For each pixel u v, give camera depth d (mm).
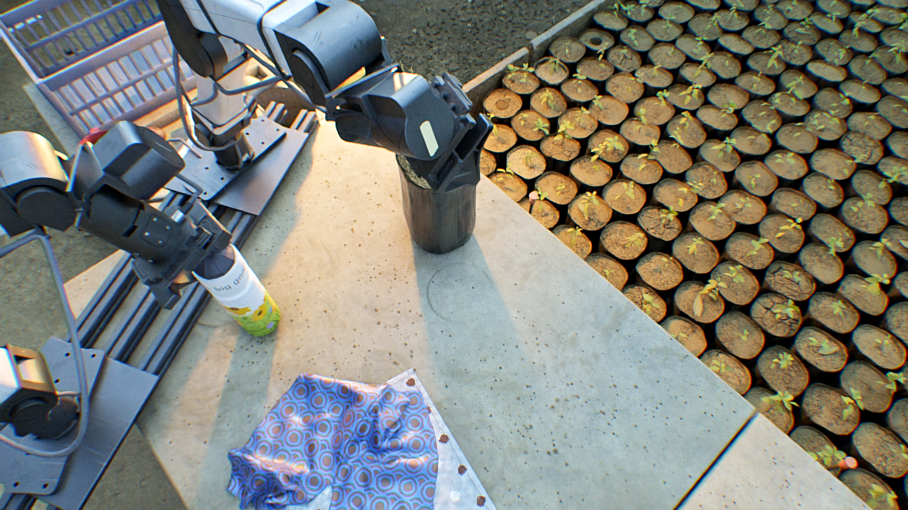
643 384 843
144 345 876
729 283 1566
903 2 2209
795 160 1795
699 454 791
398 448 784
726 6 2200
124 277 903
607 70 2000
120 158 531
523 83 1972
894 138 1838
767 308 1523
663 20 2149
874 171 1790
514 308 907
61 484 736
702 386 841
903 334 1487
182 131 1568
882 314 1537
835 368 1437
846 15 2171
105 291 893
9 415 665
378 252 961
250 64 1649
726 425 811
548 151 1806
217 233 629
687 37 2101
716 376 848
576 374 851
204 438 803
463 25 2425
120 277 903
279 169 1007
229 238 638
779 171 1773
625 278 1590
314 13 518
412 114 476
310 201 1016
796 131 1847
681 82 1985
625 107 1898
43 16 2167
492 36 2389
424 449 787
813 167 1795
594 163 1790
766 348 1566
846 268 1635
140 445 1534
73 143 1495
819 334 1491
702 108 1910
